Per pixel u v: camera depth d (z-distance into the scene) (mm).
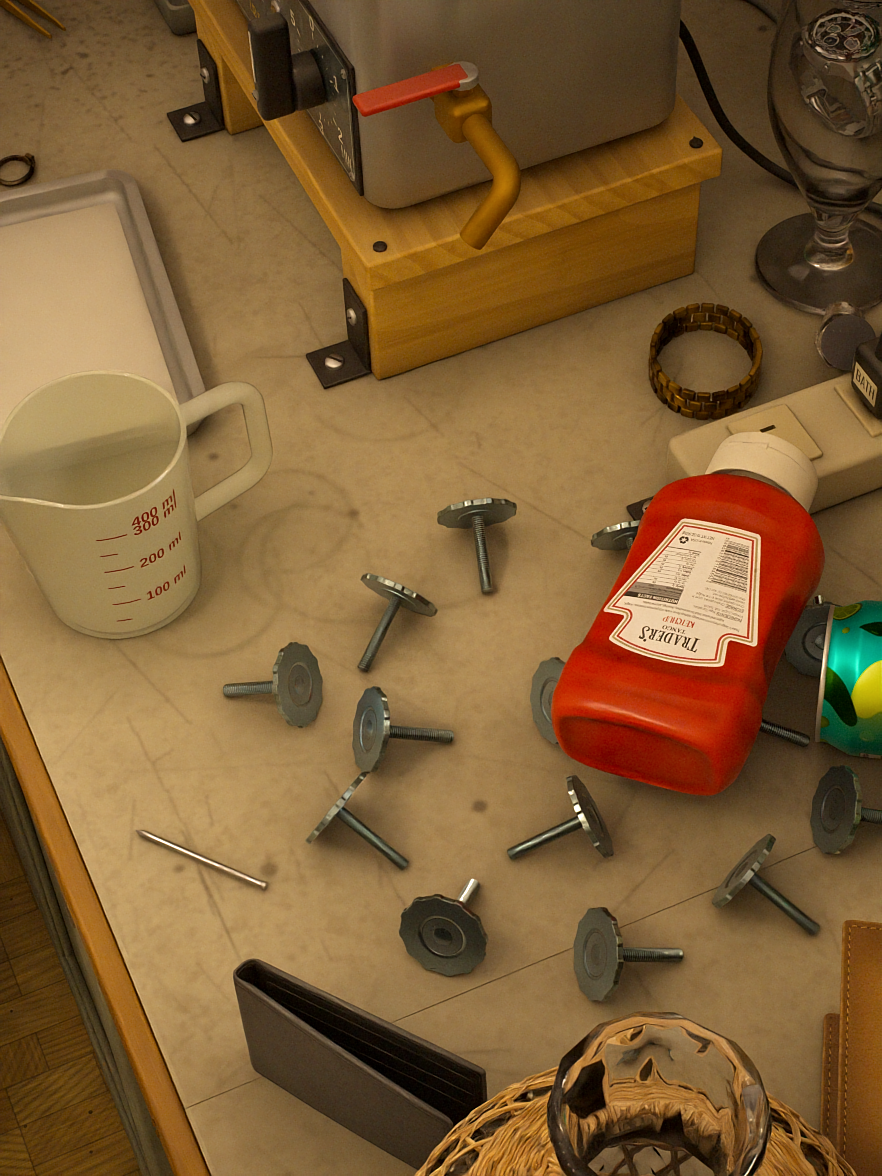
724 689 906
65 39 1310
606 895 937
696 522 965
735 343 1136
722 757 900
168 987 917
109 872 952
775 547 951
